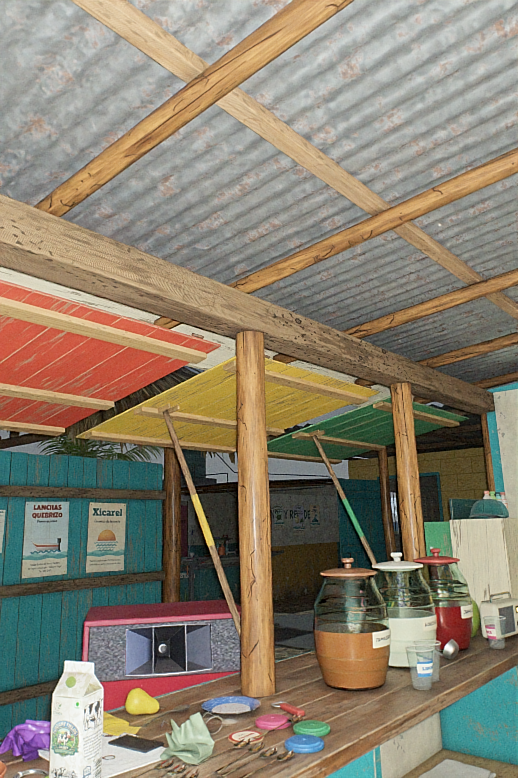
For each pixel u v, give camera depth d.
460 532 3.128
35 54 1.258
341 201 1.906
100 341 1.982
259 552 1.959
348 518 8.560
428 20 1.268
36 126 1.476
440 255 2.214
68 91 1.375
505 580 2.949
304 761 1.343
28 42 1.241
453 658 2.300
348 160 1.714
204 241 2.069
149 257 1.773
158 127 1.360
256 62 1.201
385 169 1.750
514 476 3.714
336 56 1.334
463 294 2.485
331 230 2.055
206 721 1.636
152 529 5.391
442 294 2.700
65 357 2.052
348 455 4.356
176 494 5.546
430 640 2.056
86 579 4.752
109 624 2.339
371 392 3.008
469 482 8.256
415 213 1.806
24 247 1.464
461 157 1.745
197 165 1.672
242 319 2.055
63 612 4.609
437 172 1.797
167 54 1.238
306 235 2.085
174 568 5.403
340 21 1.248
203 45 1.275
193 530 13.787
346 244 1.952
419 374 3.070
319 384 2.746
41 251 1.496
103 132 1.496
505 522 3.019
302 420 3.281
